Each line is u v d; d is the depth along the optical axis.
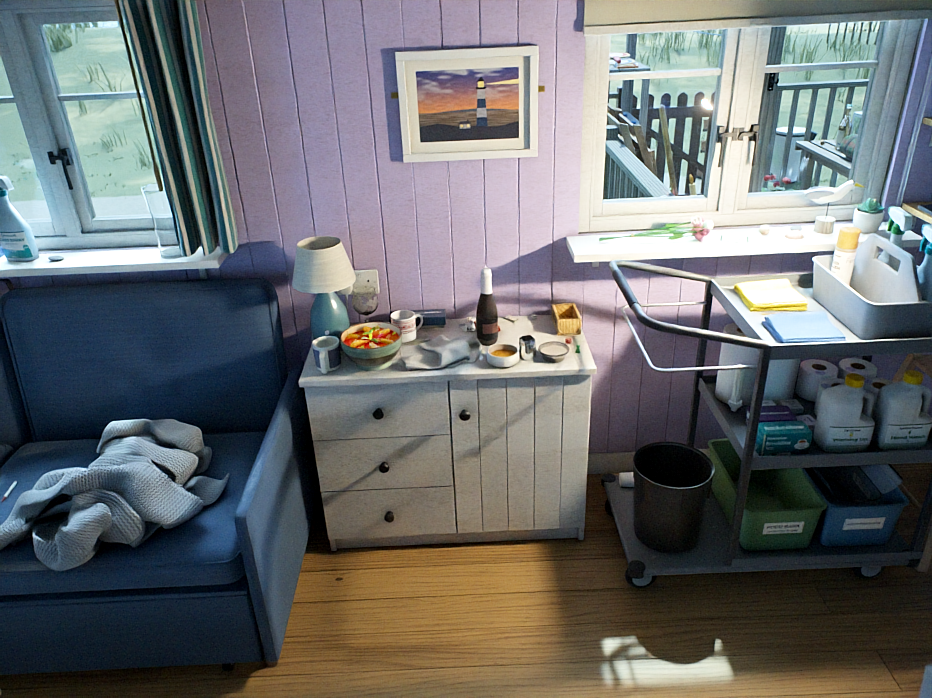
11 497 2.183
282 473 2.204
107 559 1.950
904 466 2.883
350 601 2.376
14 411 2.520
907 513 2.644
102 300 2.380
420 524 2.513
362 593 2.404
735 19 2.148
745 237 2.369
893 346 1.909
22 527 1.969
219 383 2.468
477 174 2.364
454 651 2.187
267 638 2.034
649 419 2.808
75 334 2.403
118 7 1.988
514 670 2.120
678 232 2.352
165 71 2.024
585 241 2.409
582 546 2.557
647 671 2.100
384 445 2.361
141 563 1.943
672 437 2.849
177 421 2.312
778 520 2.233
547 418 2.326
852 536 2.281
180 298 2.379
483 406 2.301
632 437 2.845
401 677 2.114
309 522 2.551
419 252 2.481
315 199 2.390
